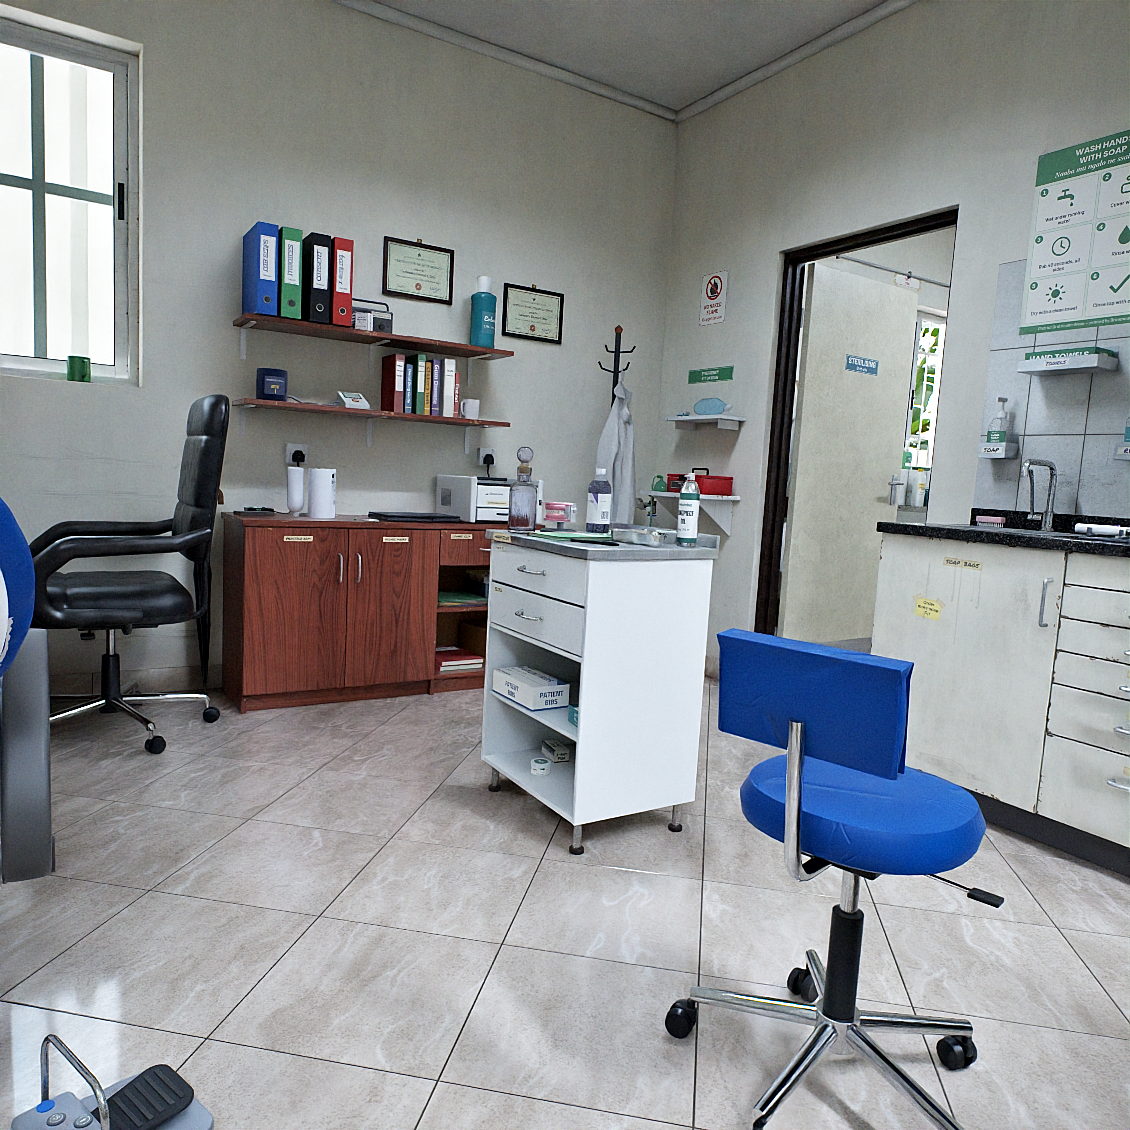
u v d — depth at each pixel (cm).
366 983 158.0
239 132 333.2
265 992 153.6
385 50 359.2
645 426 456.5
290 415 356.9
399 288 374.3
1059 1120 133.0
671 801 229.2
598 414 439.4
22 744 131.7
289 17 337.7
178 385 332.7
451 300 387.1
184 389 334.1
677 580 220.7
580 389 431.7
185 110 322.3
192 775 255.5
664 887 201.9
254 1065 135.0
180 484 302.1
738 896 199.6
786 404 393.3
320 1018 147.3
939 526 263.8
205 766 263.5
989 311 299.5
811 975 153.8
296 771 263.7
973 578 250.6
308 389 359.5
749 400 401.4
